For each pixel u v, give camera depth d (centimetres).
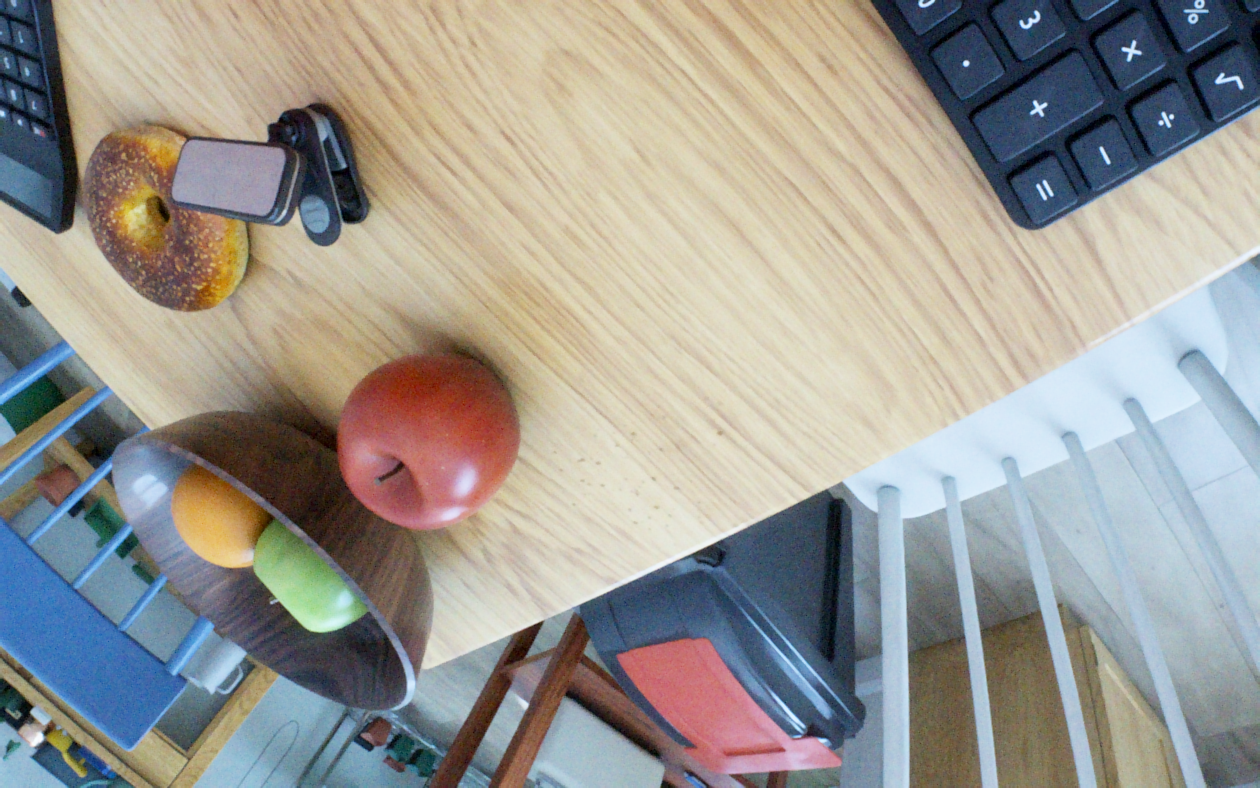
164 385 37.8
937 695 124.4
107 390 63.6
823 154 18.5
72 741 161.4
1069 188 15.6
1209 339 43.7
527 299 24.8
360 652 38.3
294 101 23.1
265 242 27.7
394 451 22.3
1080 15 13.4
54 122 27.0
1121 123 14.5
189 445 26.1
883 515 59.0
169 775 163.4
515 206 22.7
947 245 18.7
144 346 36.2
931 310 20.0
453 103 21.2
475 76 20.4
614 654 86.1
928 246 18.9
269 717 234.2
